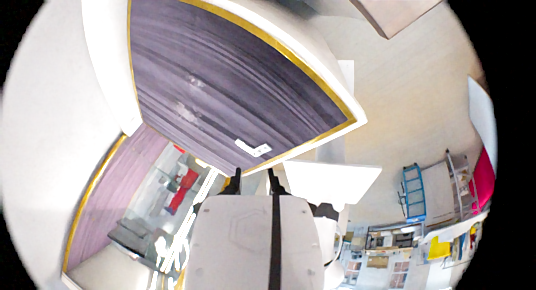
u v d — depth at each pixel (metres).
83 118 0.187
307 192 0.602
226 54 0.154
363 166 0.333
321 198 0.438
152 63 0.197
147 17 0.116
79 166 0.221
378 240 3.996
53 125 0.096
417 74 0.403
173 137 0.430
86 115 0.194
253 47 0.136
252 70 0.162
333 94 0.143
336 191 0.428
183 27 0.130
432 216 0.521
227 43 0.140
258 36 0.122
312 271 0.059
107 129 0.308
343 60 0.705
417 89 0.475
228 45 0.142
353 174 0.374
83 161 0.236
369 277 3.142
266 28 0.114
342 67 0.749
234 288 0.053
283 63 0.140
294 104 0.181
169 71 0.205
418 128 0.664
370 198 1.914
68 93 0.111
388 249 2.040
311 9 0.524
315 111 0.175
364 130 1.064
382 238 4.007
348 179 0.405
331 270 0.270
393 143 0.961
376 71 0.628
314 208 0.133
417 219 0.663
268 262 0.067
